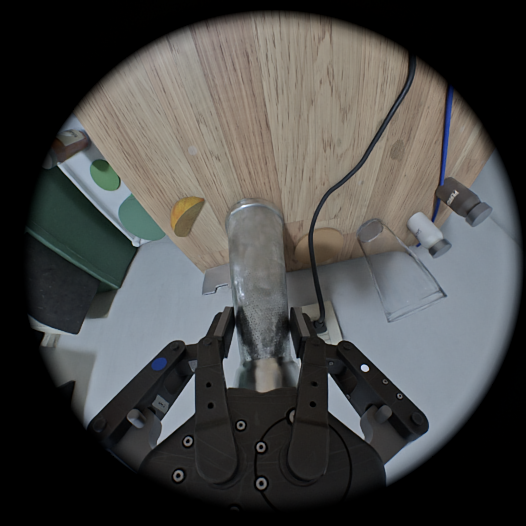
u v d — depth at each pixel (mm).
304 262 296
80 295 269
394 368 189
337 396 187
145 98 75
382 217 226
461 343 172
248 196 176
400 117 104
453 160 135
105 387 218
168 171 132
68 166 209
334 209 206
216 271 273
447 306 218
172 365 60
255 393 54
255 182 162
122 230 400
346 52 65
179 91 79
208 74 74
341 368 75
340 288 293
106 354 268
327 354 78
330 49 64
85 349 280
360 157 144
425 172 155
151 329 300
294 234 239
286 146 133
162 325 304
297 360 232
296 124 116
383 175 163
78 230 276
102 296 395
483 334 163
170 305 333
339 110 105
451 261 268
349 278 302
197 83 77
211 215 189
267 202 180
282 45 63
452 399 130
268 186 168
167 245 475
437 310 220
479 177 315
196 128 106
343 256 308
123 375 236
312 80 85
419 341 201
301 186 172
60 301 213
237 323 118
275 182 165
